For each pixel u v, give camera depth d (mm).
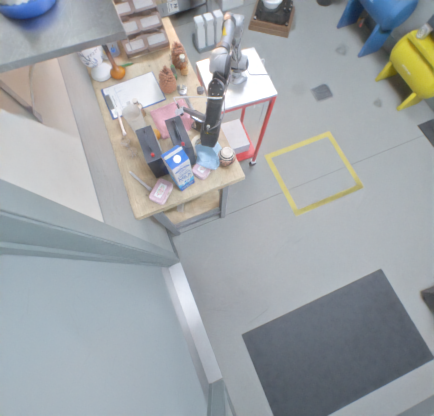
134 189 1046
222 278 1805
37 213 388
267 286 1790
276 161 2090
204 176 1030
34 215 379
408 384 1613
